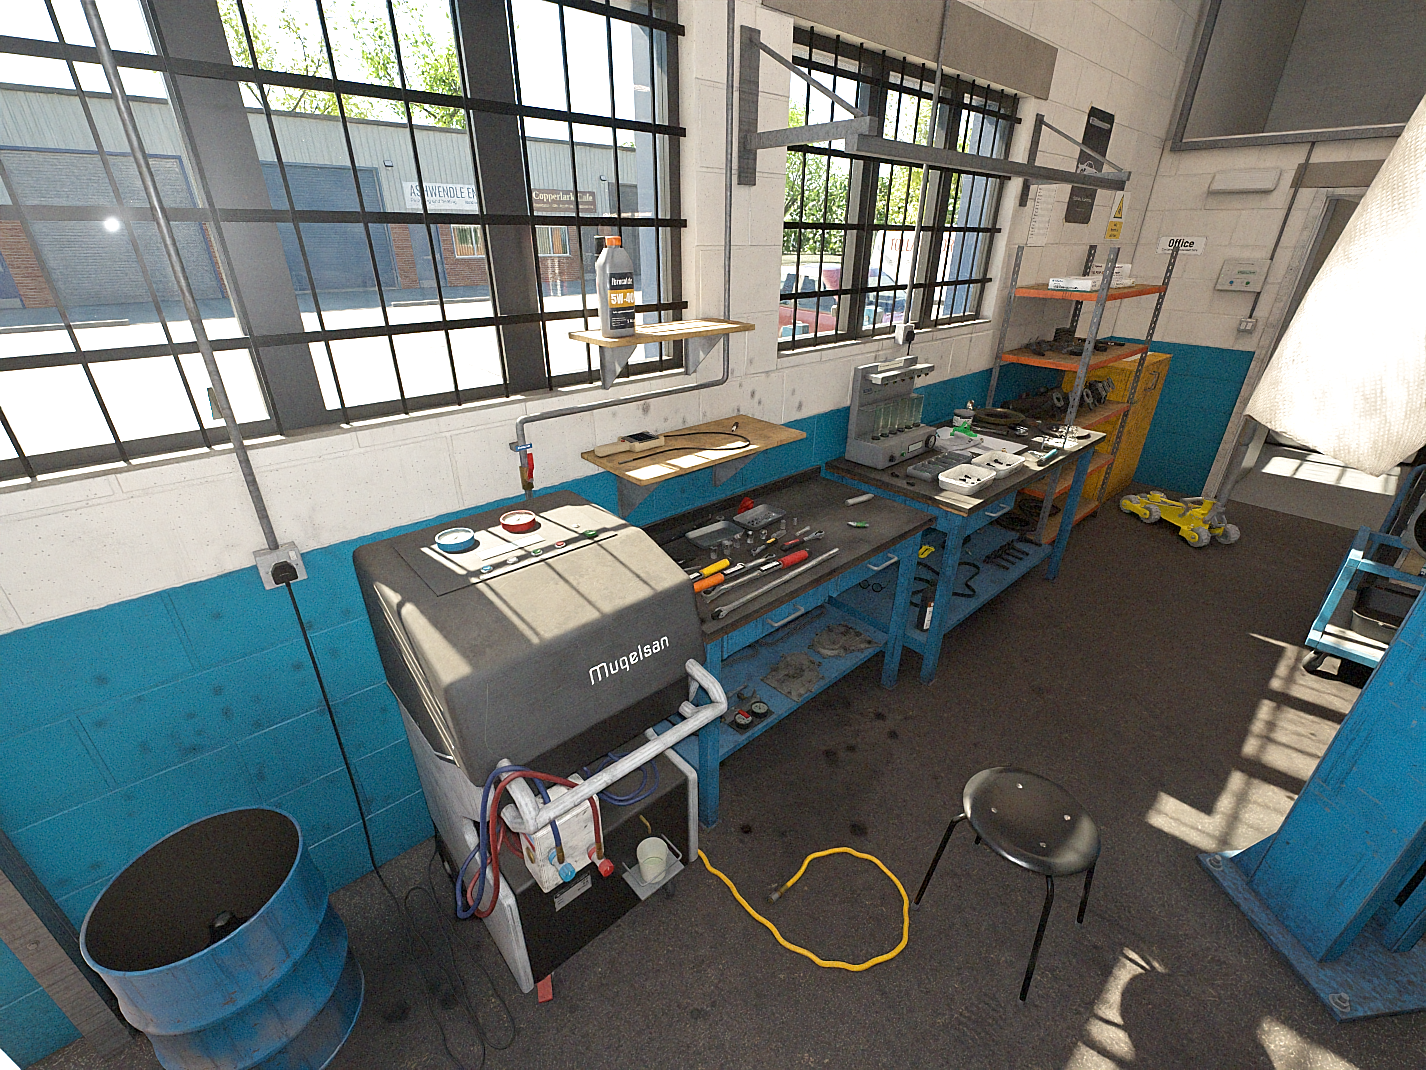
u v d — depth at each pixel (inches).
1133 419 176.46
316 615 62.42
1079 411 153.71
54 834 53.67
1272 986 65.53
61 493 46.90
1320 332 11.91
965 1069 58.95
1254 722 101.60
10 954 54.35
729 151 74.03
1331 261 11.88
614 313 65.55
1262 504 185.09
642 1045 60.59
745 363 91.26
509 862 57.01
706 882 76.03
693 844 71.20
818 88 68.50
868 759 94.09
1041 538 147.50
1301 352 12.21
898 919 72.02
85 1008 56.11
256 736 62.36
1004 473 103.40
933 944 69.47
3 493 44.80
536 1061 59.33
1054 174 97.08
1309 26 218.15
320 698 65.48
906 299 112.03
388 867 77.46
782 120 80.88
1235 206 164.69
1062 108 128.03
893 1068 59.01
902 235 108.03
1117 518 175.29
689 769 67.11
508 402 68.56
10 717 49.17
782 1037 61.28
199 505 52.93
